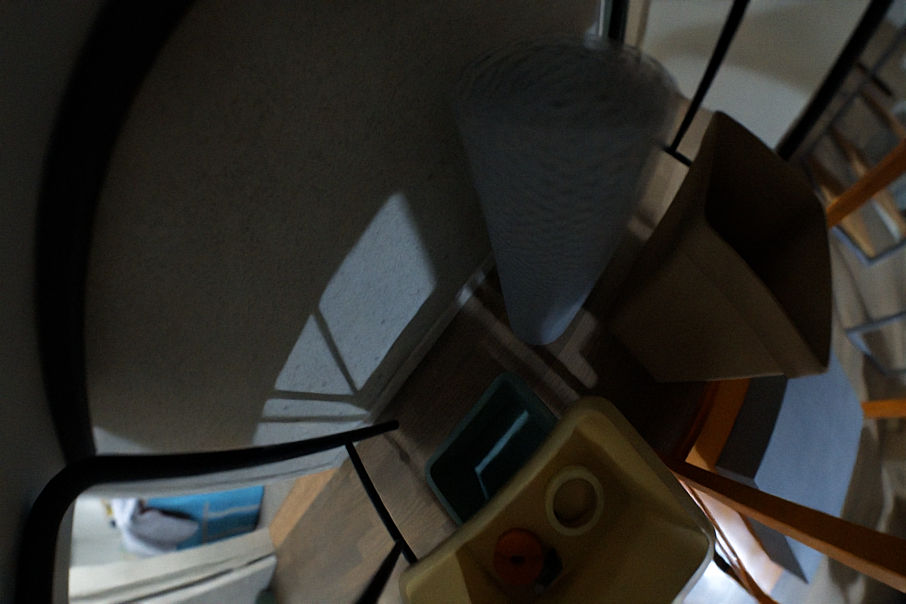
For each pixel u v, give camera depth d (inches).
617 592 5.09
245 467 6.20
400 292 16.65
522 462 17.22
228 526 22.20
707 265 5.33
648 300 10.70
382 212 11.46
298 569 22.23
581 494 10.13
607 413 6.51
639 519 7.24
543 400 19.16
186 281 4.64
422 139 10.35
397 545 8.86
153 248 2.97
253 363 9.29
